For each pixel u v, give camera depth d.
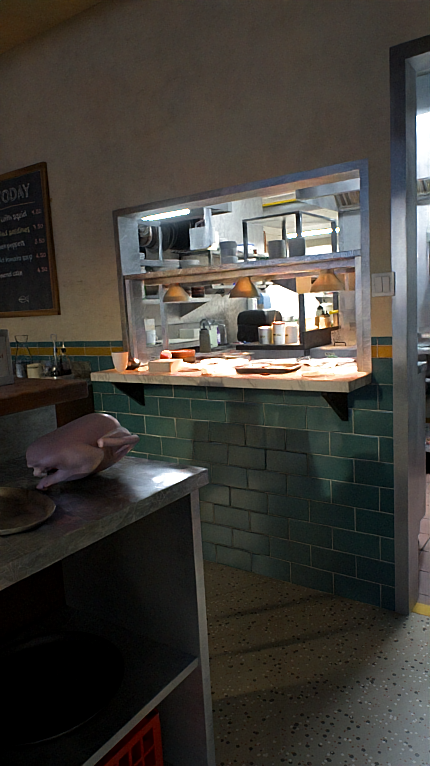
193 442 2.645
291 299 10.372
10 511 0.991
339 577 2.298
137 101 2.536
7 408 1.212
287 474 2.371
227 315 6.970
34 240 3.080
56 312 3.043
